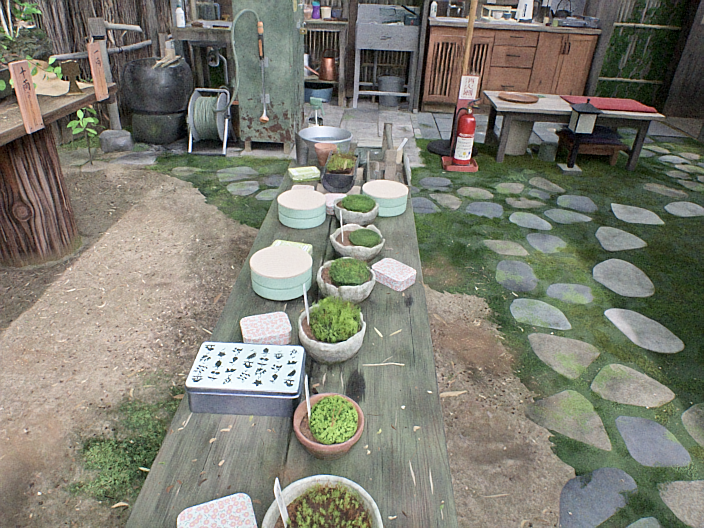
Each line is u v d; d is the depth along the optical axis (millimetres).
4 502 1220
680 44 4843
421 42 4495
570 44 4474
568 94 4737
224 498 697
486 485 1330
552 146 3651
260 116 3476
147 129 3608
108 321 1866
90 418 1466
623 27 4947
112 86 2287
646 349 1851
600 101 3656
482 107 4893
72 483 1284
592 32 4432
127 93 3527
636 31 4955
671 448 1454
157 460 782
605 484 1341
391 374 973
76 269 2169
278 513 627
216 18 5101
